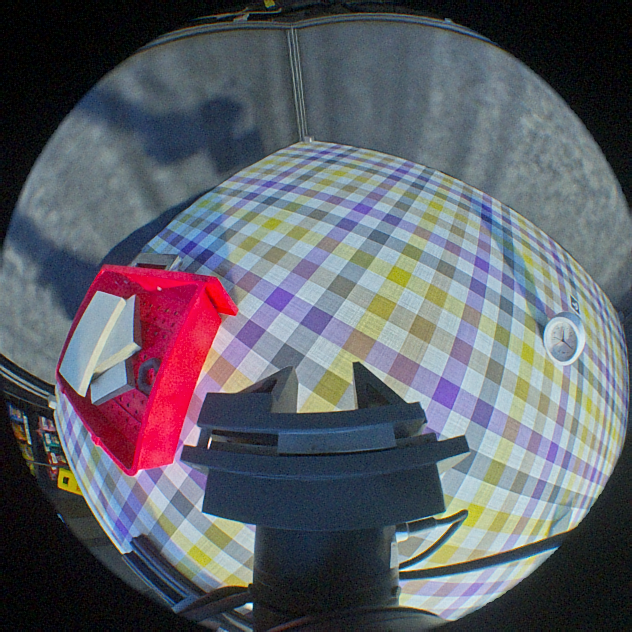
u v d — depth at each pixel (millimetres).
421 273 348
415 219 419
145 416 174
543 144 224
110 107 124
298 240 398
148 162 330
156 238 462
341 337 303
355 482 56
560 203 309
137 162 301
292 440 69
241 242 408
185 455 61
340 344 298
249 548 166
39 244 150
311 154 618
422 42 173
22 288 127
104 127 152
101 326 228
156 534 153
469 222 419
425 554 57
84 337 213
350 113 533
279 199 475
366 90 428
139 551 106
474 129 354
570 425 183
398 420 68
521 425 214
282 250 388
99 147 179
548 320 288
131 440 209
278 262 374
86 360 195
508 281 335
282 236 406
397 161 578
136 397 237
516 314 301
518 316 299
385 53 267
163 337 289
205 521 183
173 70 171
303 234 405
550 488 139
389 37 200
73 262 268
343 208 441
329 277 352
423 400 255
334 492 54
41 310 203
